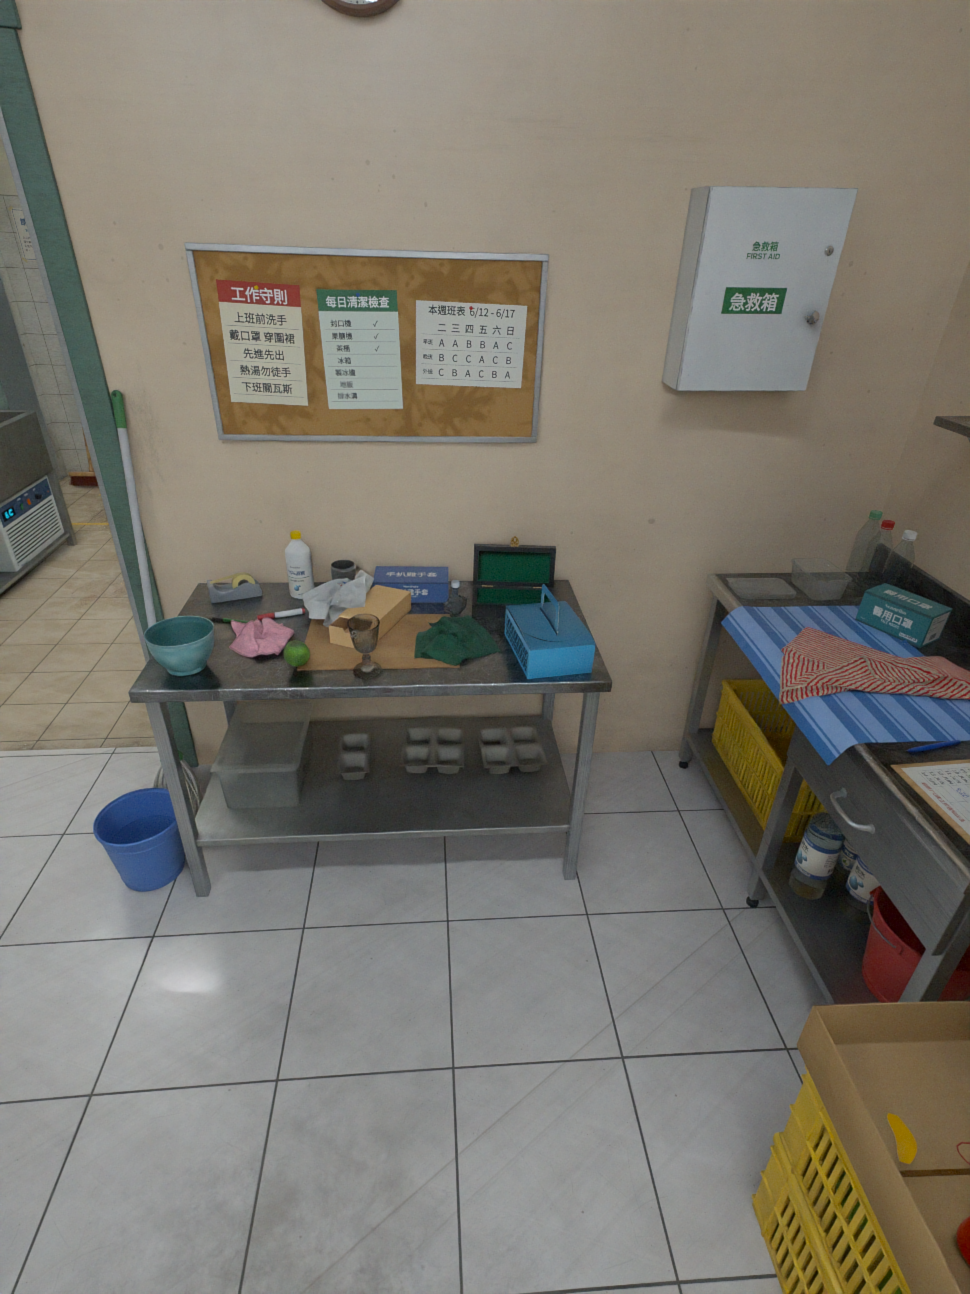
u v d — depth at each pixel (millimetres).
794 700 1700
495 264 1842
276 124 1674
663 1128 1594
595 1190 1490
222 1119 1589
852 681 1688
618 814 2445
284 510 2147
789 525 2300
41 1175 1497
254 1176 1498
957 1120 1149
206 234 1774
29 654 3264
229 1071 1677
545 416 2061
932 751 1507
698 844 2334
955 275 1956
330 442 2054
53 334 5070
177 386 1947
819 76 1709
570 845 2111
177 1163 1517
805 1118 1248
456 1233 1422
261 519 2157
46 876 2163
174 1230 1420
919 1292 950
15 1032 1752
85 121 1649
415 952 1958
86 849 2258
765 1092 1667
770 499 2249
